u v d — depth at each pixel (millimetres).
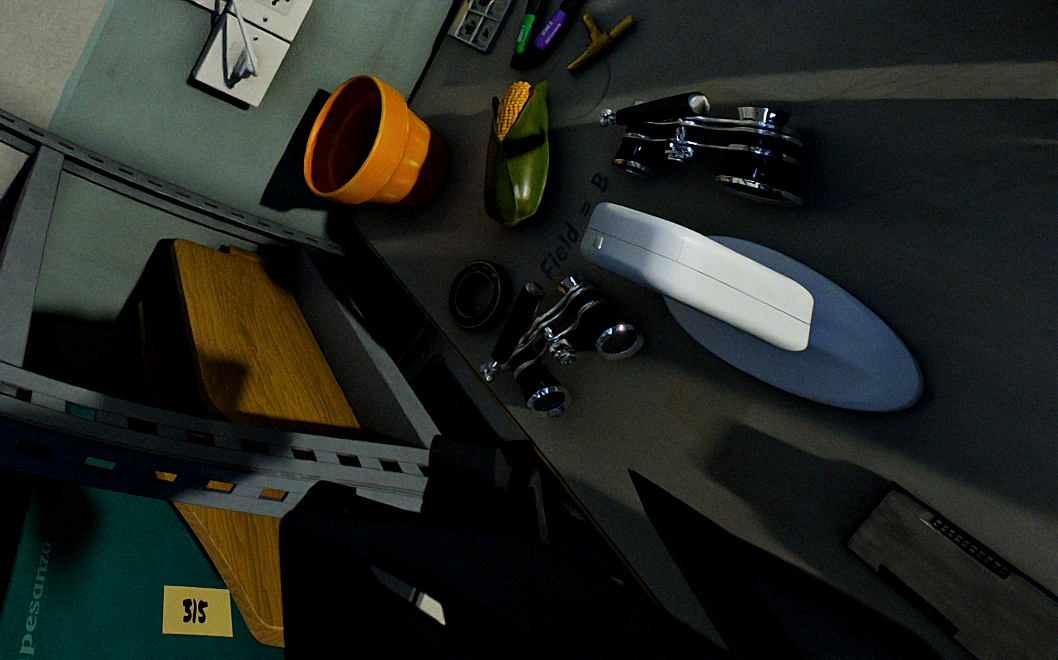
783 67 292
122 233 656
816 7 293
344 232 718
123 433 240
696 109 259
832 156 262
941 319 229
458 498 121
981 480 217
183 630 333
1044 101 236
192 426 267
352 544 107
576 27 467
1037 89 238
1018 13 250
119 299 673
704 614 250
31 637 314
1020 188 230
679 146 300
